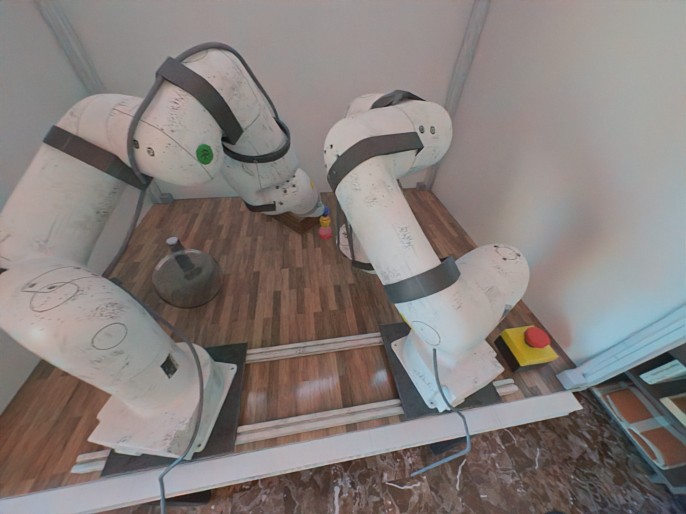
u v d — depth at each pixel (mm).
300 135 819
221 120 267
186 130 238
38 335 206
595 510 992
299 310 578
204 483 361
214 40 630
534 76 541
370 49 693
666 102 352
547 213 539
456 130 826
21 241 251
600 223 444
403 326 528
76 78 607
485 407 448
